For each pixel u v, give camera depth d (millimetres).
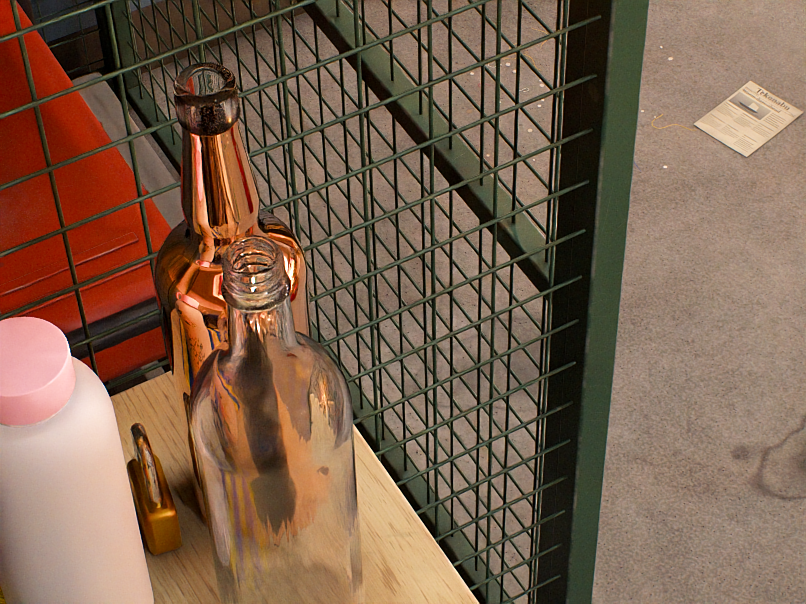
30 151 1759
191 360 951
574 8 1277
